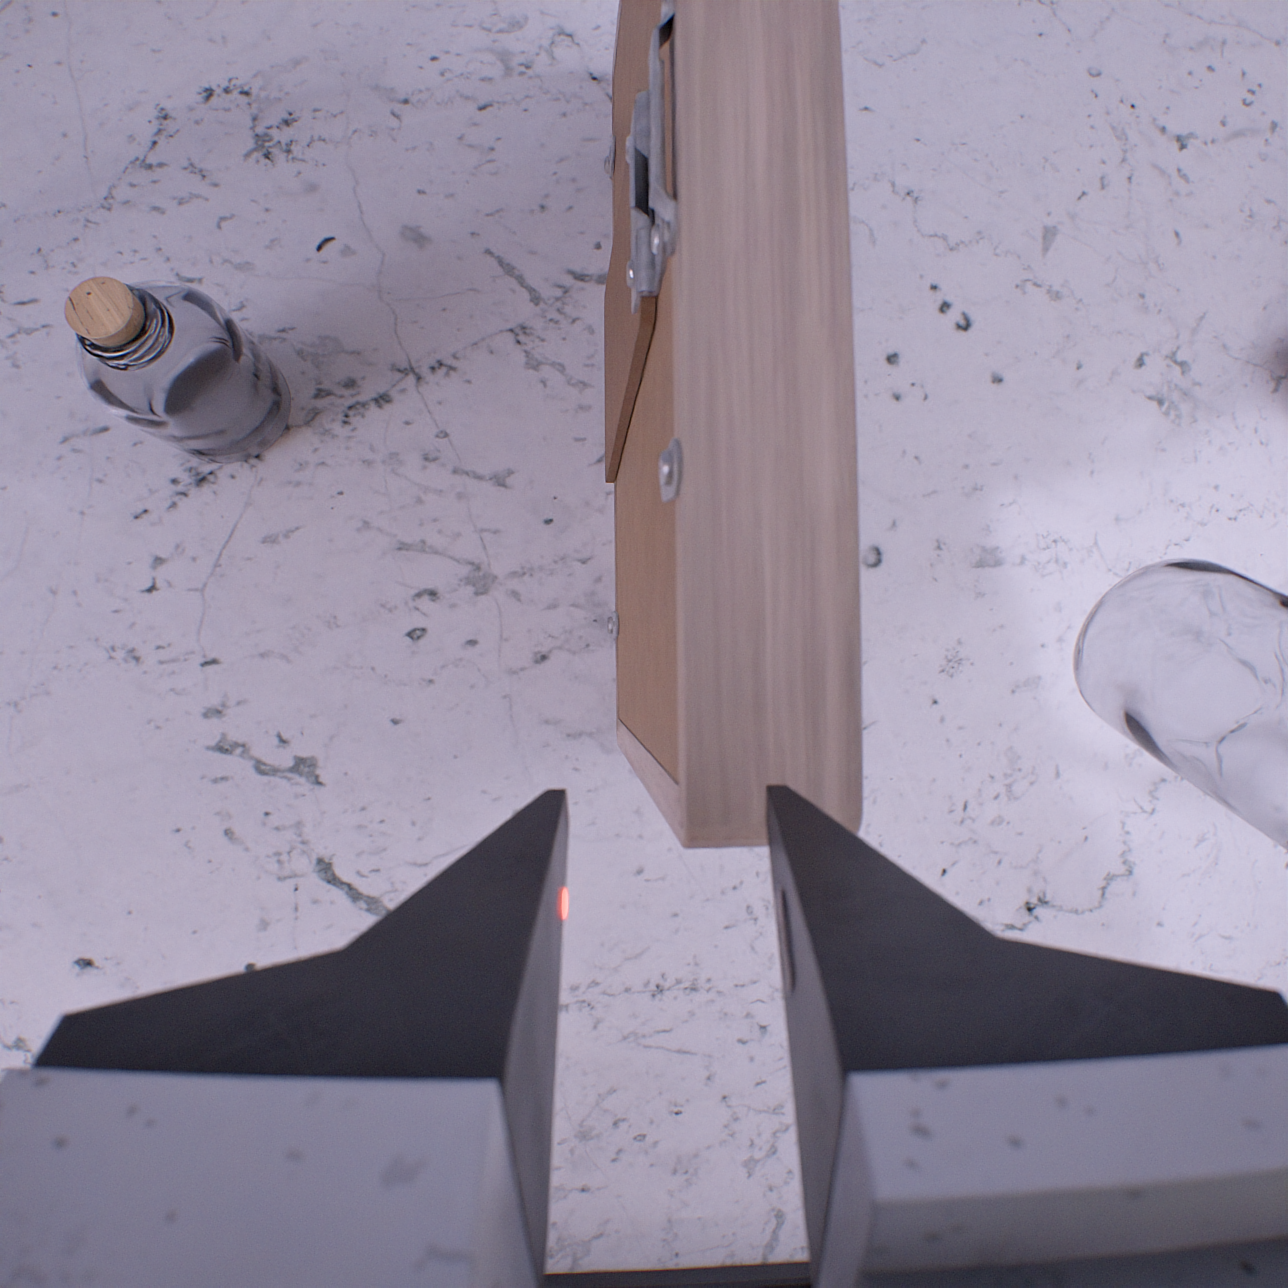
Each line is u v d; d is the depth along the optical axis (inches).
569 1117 12.90
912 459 13.54
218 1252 2.52
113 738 12.50
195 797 12.58
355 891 12.73
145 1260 2.48
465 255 13.07
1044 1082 2.97
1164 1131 2.79
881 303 13.56
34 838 12.37
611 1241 12.90
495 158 13.14
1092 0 14.01
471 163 13.10
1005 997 3.42
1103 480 13.79
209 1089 2.99
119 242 12.65
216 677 12.64
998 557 13.62
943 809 13.46
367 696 12.81
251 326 12.79
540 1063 4.00
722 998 13.12
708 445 5.99
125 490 12.59
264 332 12.80
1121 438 13.83
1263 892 13.87
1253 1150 2.71
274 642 12.72
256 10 12.89
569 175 13.22
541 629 13.03
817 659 6.01
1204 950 13.76
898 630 13.46
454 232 13.06
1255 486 14.01
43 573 12.47
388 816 12.79
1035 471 13.70
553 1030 4.48
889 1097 2.95
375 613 12.85
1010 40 13.86
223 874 12.58
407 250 13.00
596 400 13.17
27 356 12.51
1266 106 14.23
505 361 13.08
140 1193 2.66
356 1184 2.71
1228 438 13.99
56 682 12.45
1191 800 13.79
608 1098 12.95
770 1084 13.15
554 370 13.13
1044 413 13.73
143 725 12.54
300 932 12.65
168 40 12.77
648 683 8.43
